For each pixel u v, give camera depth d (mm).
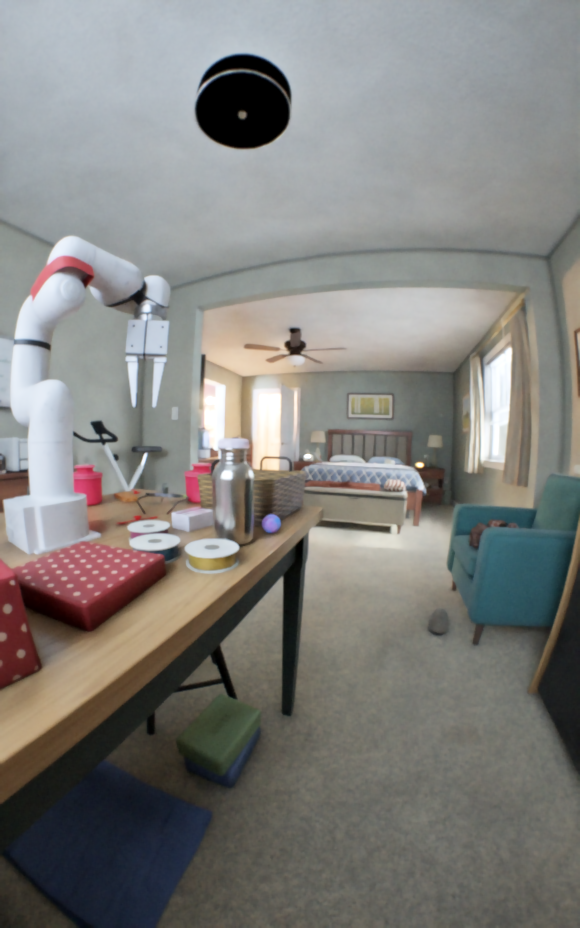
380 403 5527
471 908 231
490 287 1676
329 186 1258
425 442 5325
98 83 529
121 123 744
